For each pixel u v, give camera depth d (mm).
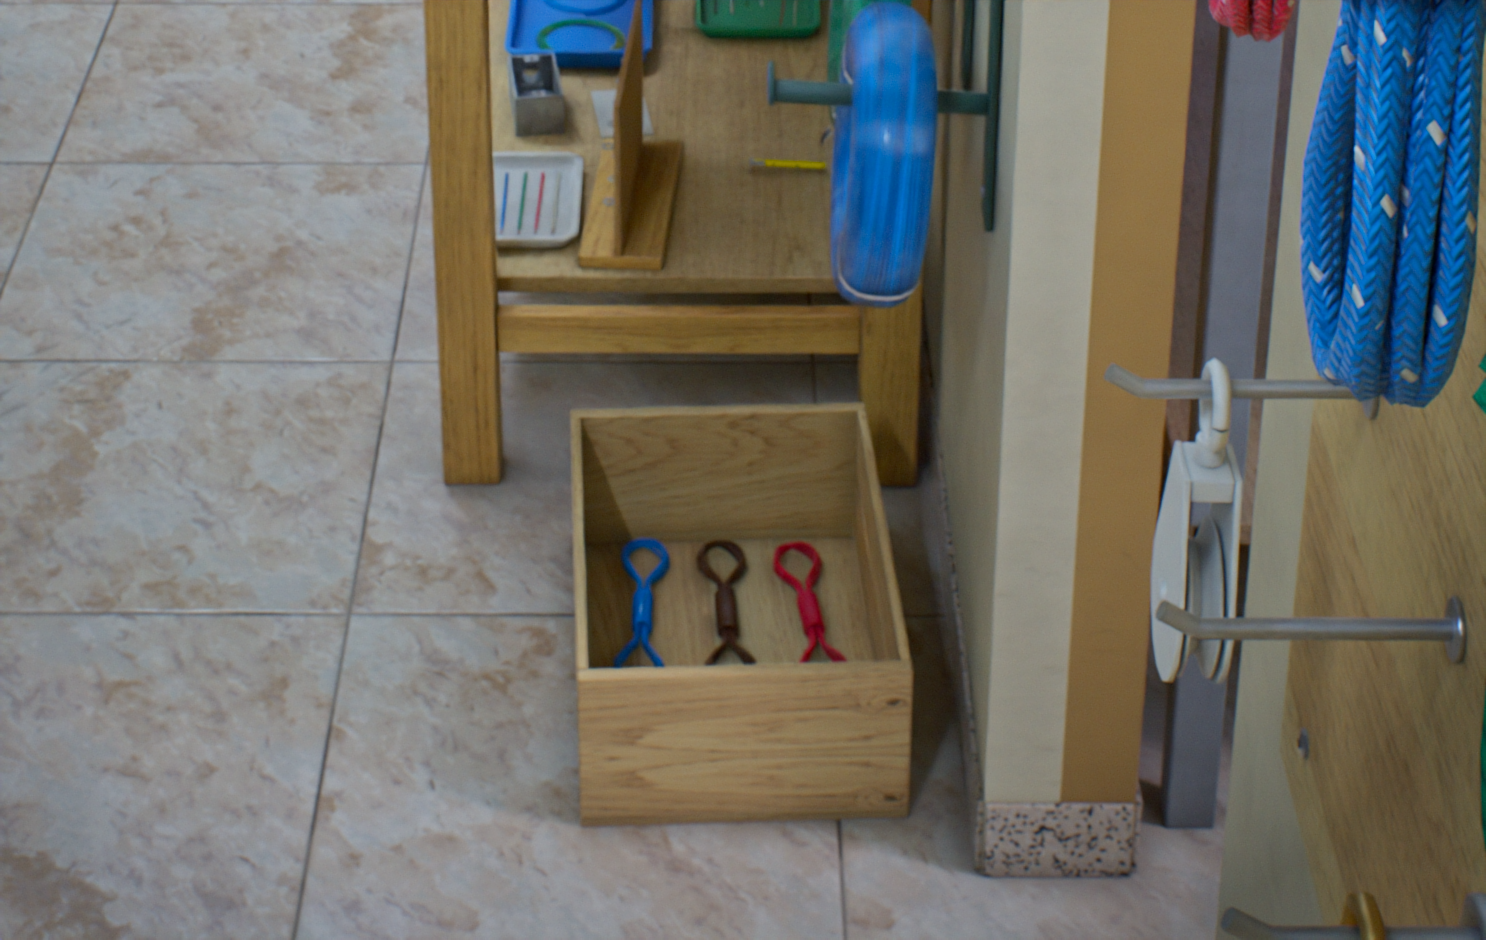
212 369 3231
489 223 2914
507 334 2982
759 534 2935
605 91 3349
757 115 3301
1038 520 2388
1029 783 2495
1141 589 2414
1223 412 942
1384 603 938
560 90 3256
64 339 3286
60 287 3383
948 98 2390
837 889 2519
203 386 3202
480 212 2908
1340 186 689
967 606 2668
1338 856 1006
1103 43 2215
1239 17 841
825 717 2549
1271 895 1231
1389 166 647
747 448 2893
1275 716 1223
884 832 2580
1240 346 2384
